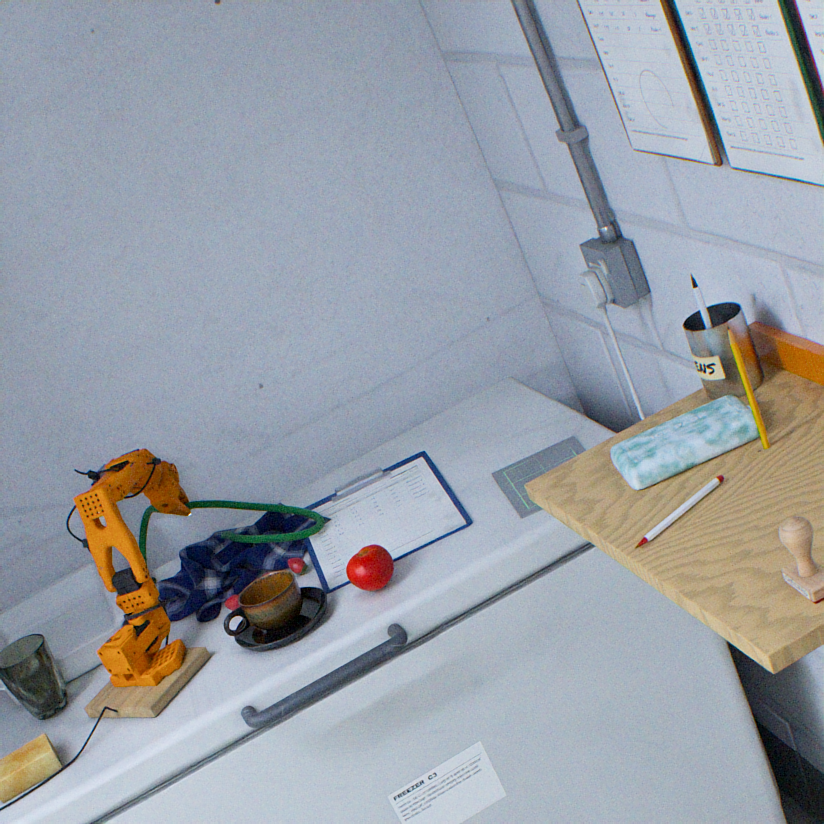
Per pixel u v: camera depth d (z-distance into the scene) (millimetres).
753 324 1931
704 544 1642
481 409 2552
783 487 1668
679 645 2264
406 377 2675
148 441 2596
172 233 2470
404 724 2189
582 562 2166
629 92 1835
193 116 2404
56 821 2096
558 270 2519
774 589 1517
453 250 2607
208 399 2595
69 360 2506
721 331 1842
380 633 2120
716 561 1604
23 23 2276
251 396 2614
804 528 1447
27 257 2421
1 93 2309
